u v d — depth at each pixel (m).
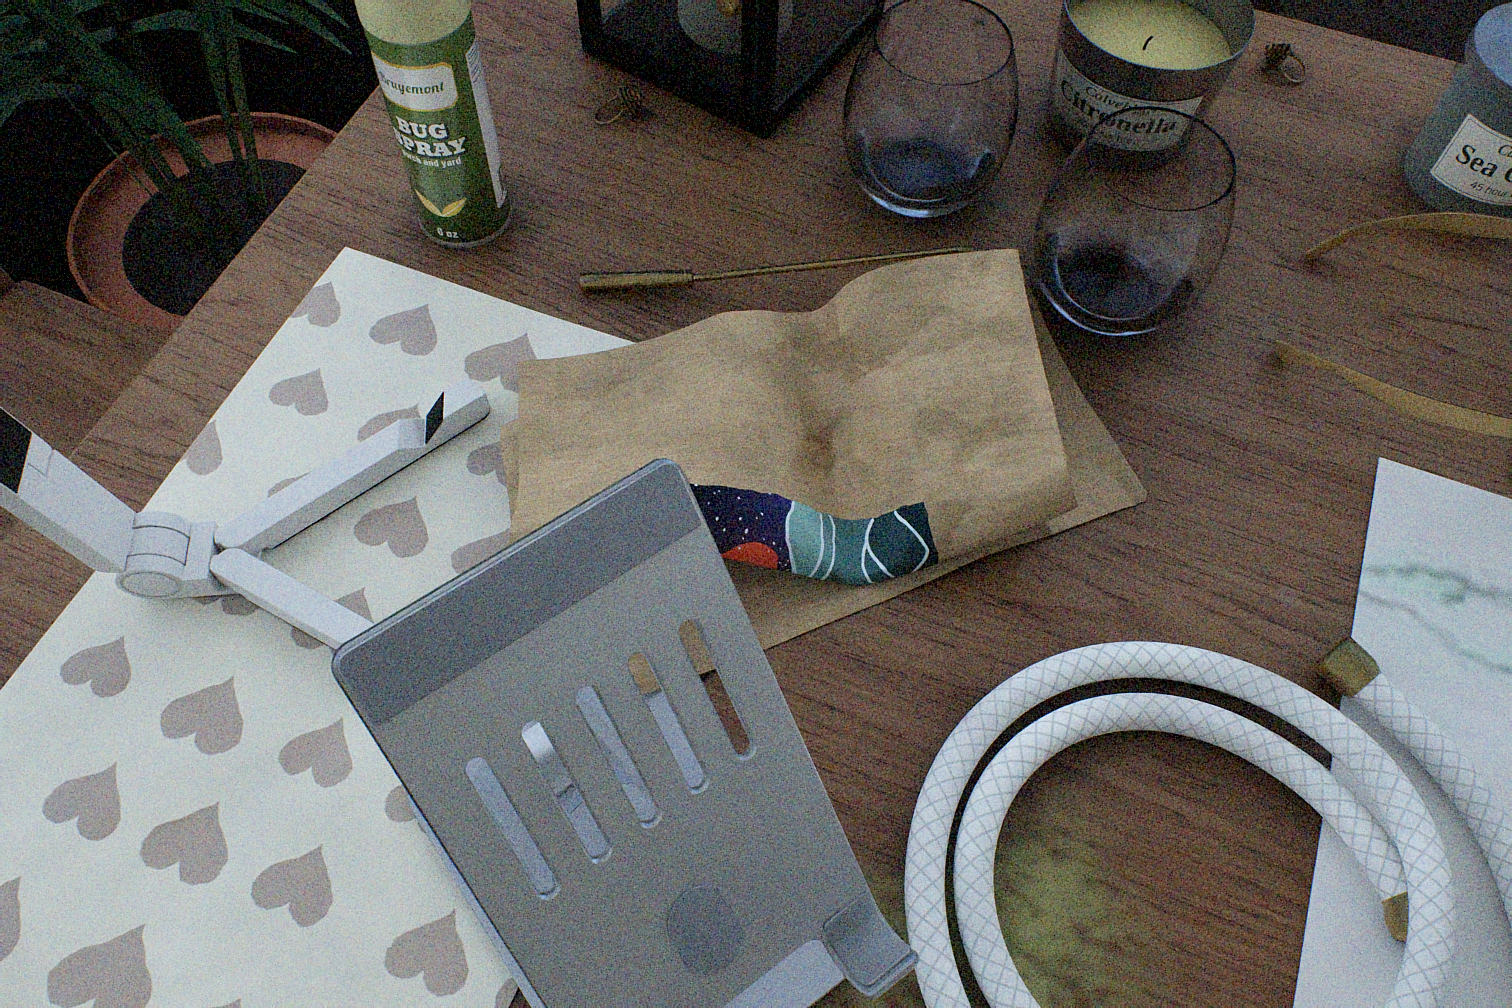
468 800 0.334
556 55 0.749
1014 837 0.507
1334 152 0.722
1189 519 0.589
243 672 0.535
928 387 0.561
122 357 0.956
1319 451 0.611
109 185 1.329
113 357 0.956
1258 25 0.781
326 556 0.566
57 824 0.498
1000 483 0.540
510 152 0.705
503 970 0.474
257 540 0.554
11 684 0.530
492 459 0.595
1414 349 0.646
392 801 0.507
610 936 0.367
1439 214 0.649
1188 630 0.558
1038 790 0.517
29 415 0.926
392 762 0.321
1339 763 0.525
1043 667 0.530
